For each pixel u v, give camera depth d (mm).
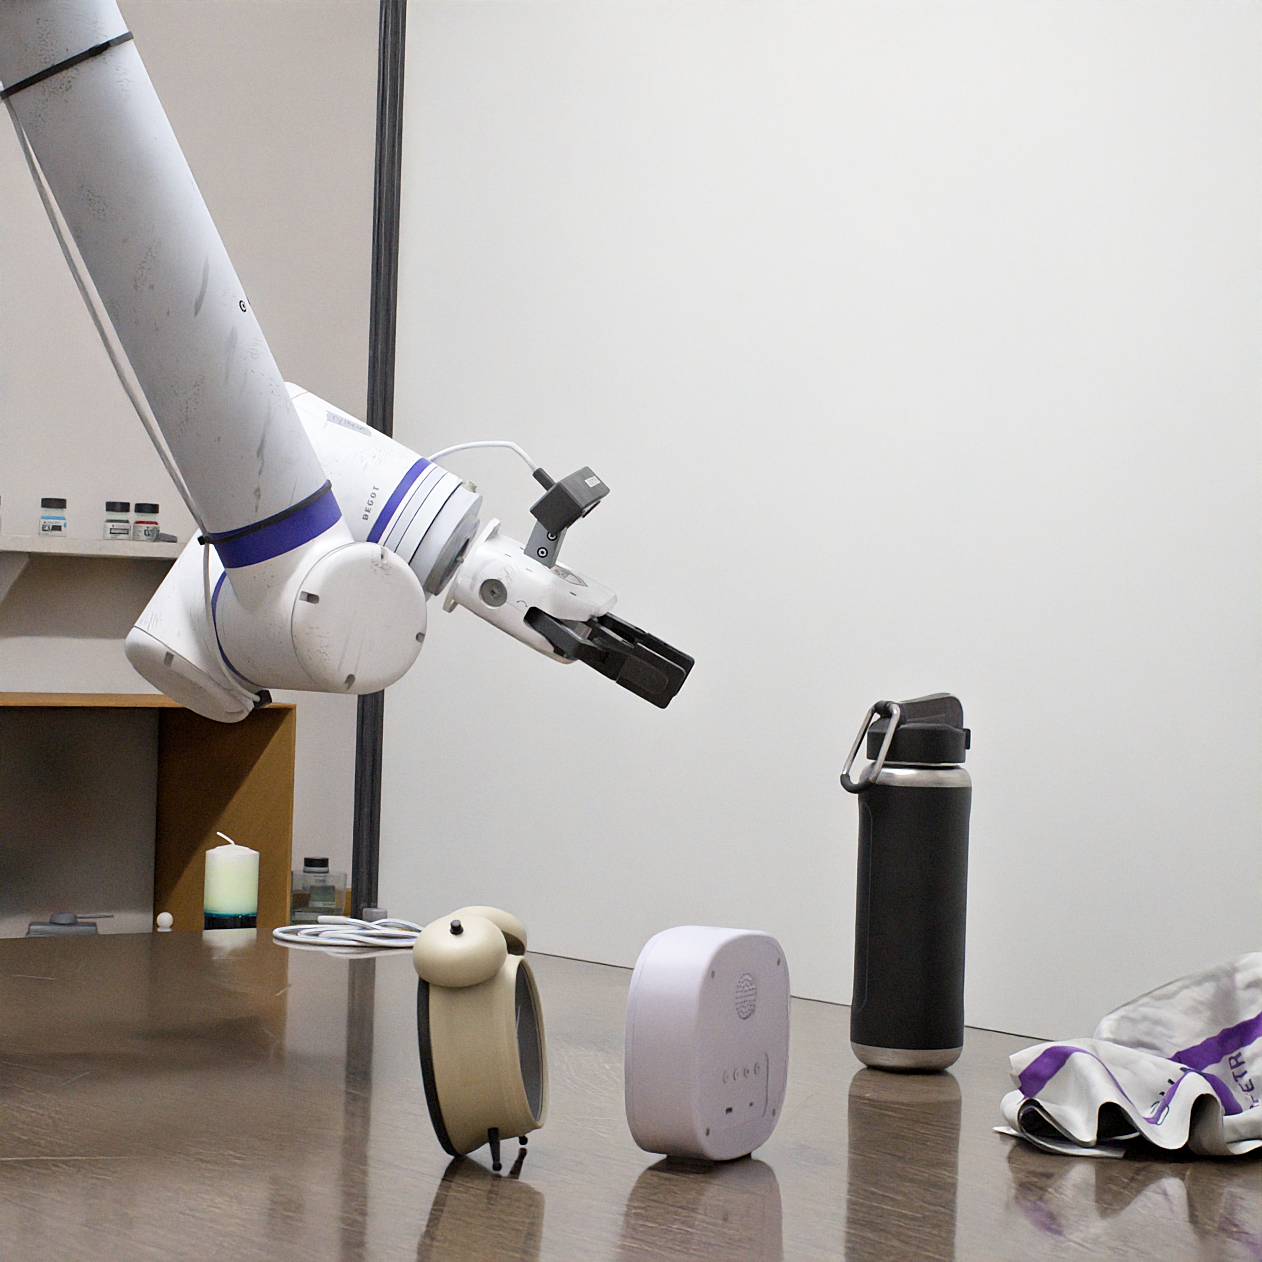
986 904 2437
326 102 3984
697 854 2715
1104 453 2352
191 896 3675
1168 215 2308
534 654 2908
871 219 2561
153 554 3665
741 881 2668
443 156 3045
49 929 3453
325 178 3986
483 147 2993
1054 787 2384
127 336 2005
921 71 2519
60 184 1974
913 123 2524
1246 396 2245
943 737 2177
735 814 2677
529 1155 1793
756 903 2652
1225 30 2269
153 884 3731
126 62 1962
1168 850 2292
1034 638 2404
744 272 2685
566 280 2884
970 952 2450
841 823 2571
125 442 3810
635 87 2810
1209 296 2274
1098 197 2363
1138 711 2318
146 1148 1775
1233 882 2243
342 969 2706
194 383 2000
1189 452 2286
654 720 2766
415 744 3057
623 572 2806
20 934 3619
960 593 2469
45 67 1940
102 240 1976
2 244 3699
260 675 2092
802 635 2615
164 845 3725
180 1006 2417
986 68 2461
